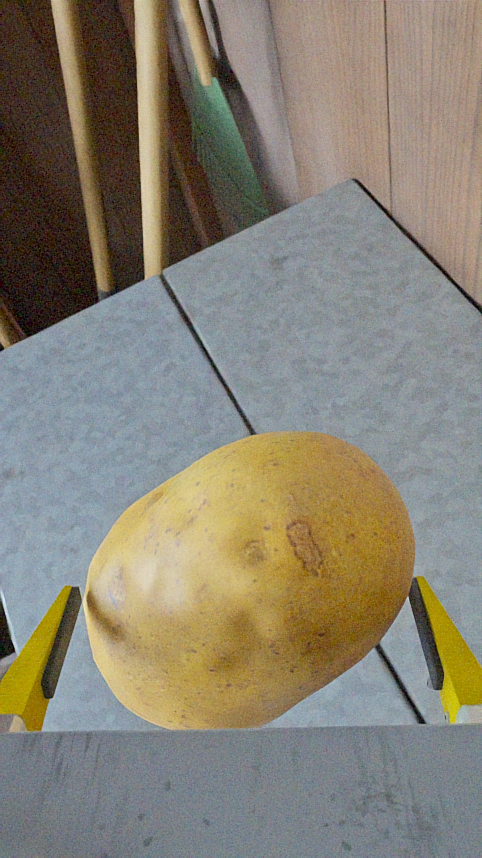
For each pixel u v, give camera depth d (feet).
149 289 2.161
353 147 2.150
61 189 4.461
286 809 0.340
